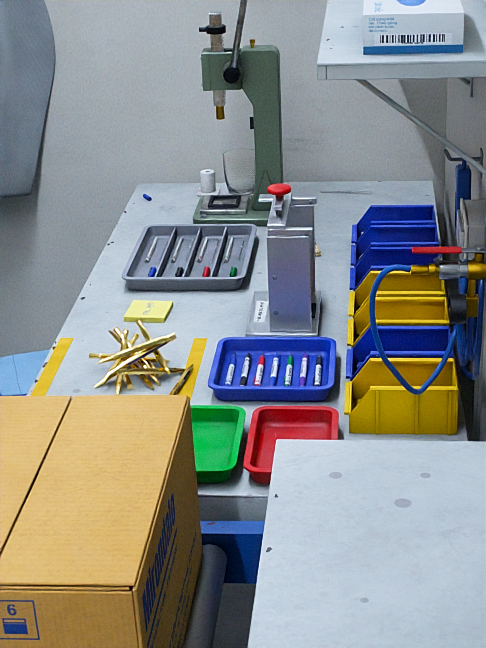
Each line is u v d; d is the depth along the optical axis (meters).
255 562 1.716
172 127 2.984
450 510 0.936
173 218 2.783
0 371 2.864
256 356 2.128
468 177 1.959
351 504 0.949
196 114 2.966
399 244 2.379
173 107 2.964
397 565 0.876
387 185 2.928
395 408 1.861
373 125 2.937
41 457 1.463
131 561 1.264
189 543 1.571
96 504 1.364
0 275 3.190
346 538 0.908
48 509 1.361
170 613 1.425
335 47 1.644
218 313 2.306
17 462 1.456
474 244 1.813
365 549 0.895
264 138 2.686
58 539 1.307
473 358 1.738
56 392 2.048
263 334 2.181
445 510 0.936
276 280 2.147
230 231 2.647
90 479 1.412
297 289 2.150
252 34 2.874
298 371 2.071
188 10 2.865
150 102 2.964
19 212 3.113
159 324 2.273
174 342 2.201
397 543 0.900
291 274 2.139
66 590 1.240
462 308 1.619
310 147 2.973
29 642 1.269
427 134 2.934
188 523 1.565
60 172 3.059
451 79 2.730
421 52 1.592
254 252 2.576
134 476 1.412
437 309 2.155
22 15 2.890
